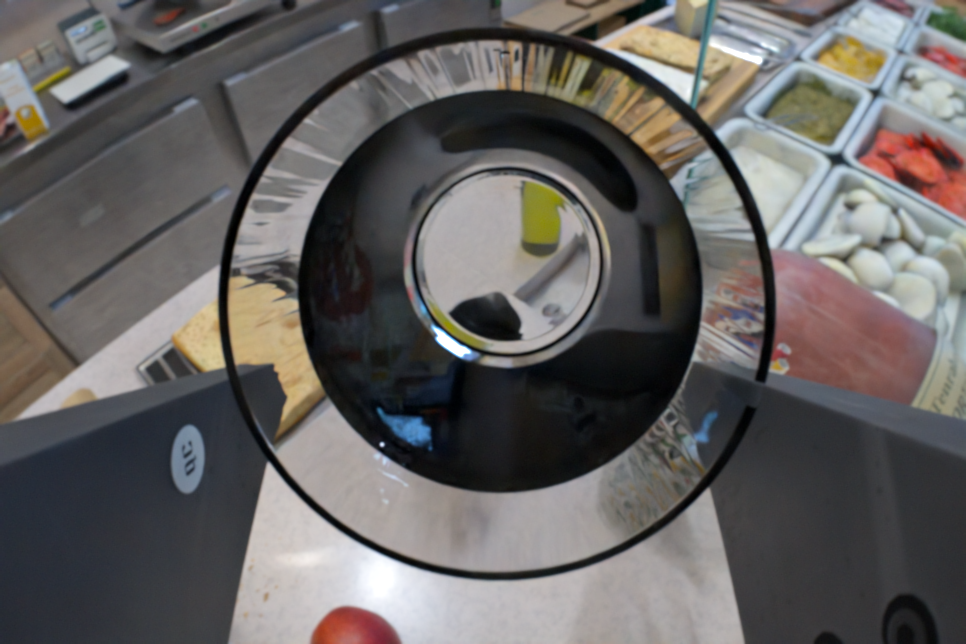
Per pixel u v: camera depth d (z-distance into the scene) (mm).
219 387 77
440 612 407
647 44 877
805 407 62
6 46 1321
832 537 54
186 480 65
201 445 70
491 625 399
